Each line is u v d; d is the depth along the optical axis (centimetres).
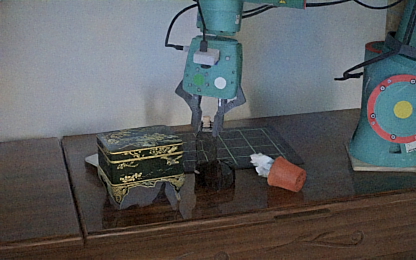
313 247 121.4
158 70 149.1
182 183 111.8
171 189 117.7
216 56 112.3
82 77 144.9
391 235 125.5
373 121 109.5
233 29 115.9
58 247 101.9
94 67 145.0
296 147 136.7
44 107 144.7
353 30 159.1
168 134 113.0
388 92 107.4
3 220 106.5
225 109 120.6
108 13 142.2
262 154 120.1
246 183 120.0
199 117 122.6
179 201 113.1
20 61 140.3
